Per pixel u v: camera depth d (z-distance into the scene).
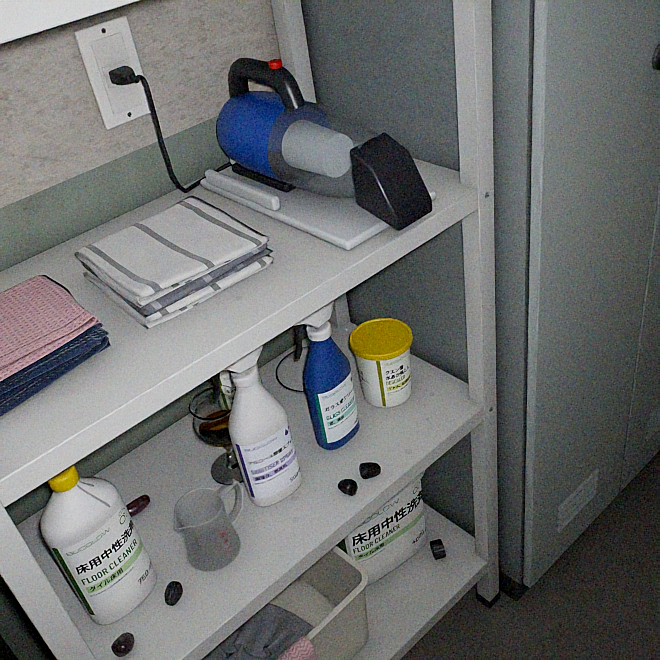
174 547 0.986
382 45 0.962
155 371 0.702
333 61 1.049
